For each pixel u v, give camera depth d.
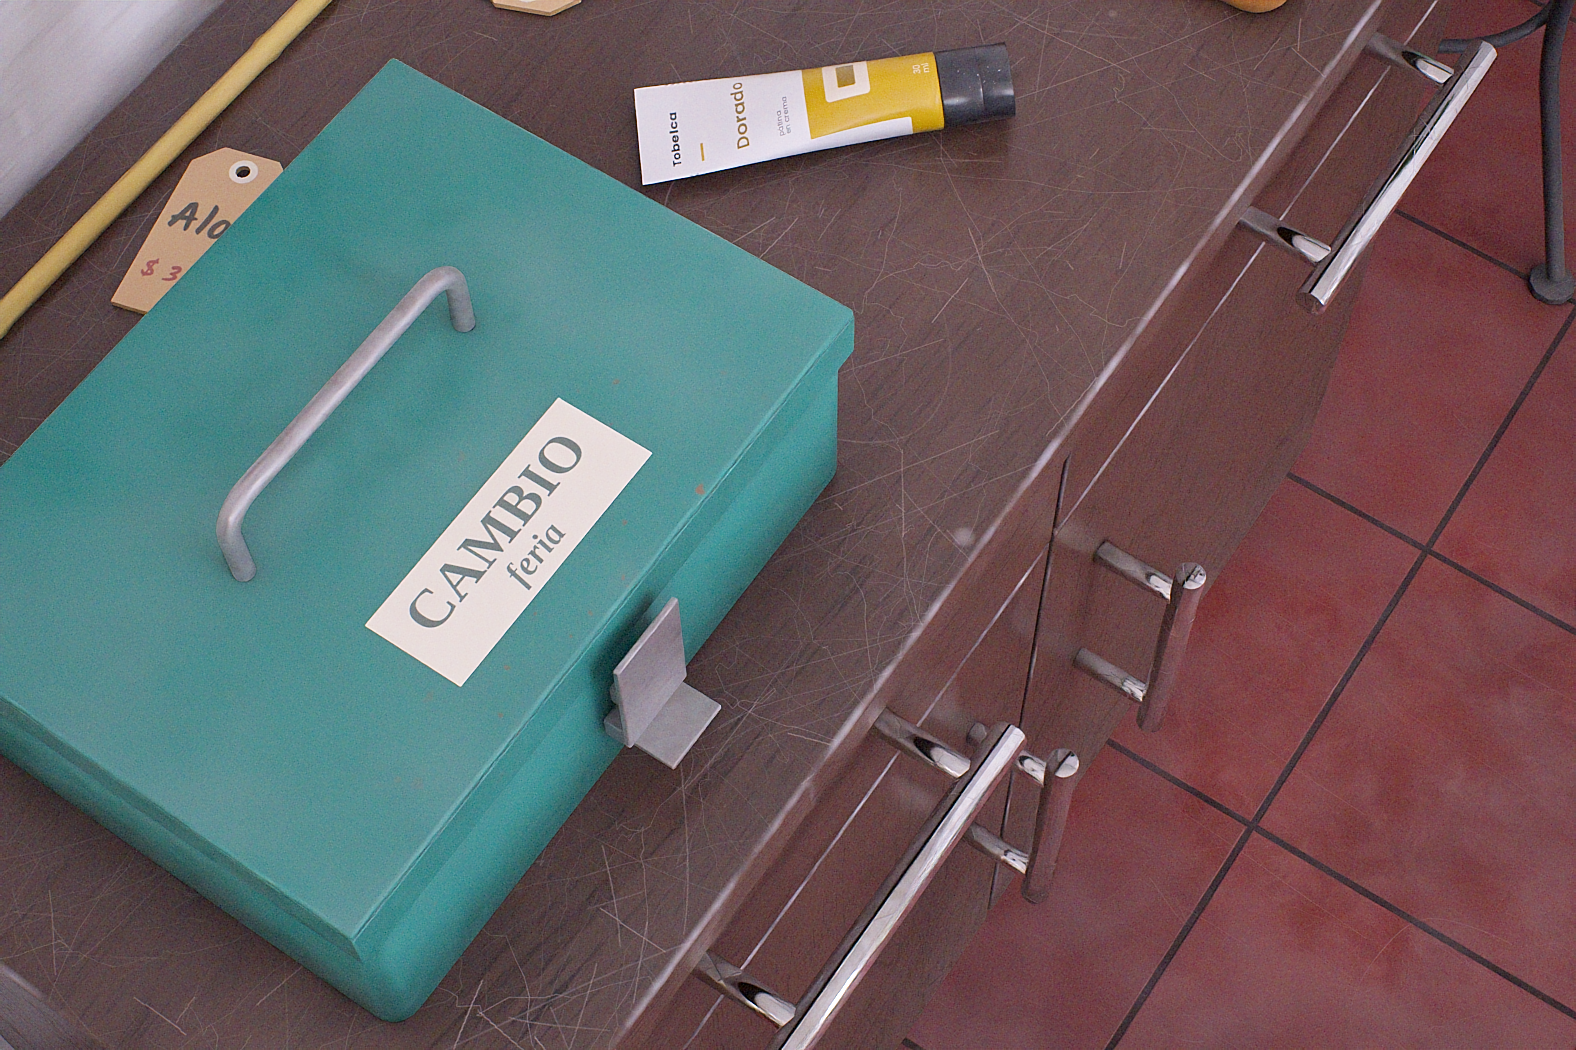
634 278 0.672
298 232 0.680
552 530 0.634
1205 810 1.325
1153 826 1.321
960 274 0.771
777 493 0.694
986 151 0.794
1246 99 0.804
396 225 0.681
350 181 0.688
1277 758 1.339
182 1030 0.656
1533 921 1.293
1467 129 1.545
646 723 0.665
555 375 0.657
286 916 0.616
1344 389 1.453
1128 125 0.799
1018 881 1.307
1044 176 0.789
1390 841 1.315
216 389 0.656
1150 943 1.289
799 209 0.784
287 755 0.604
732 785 0.689
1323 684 1.360
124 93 0.836
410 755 0.604
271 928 0.644
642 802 0.687
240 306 0.668
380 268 0.674
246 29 0.822
